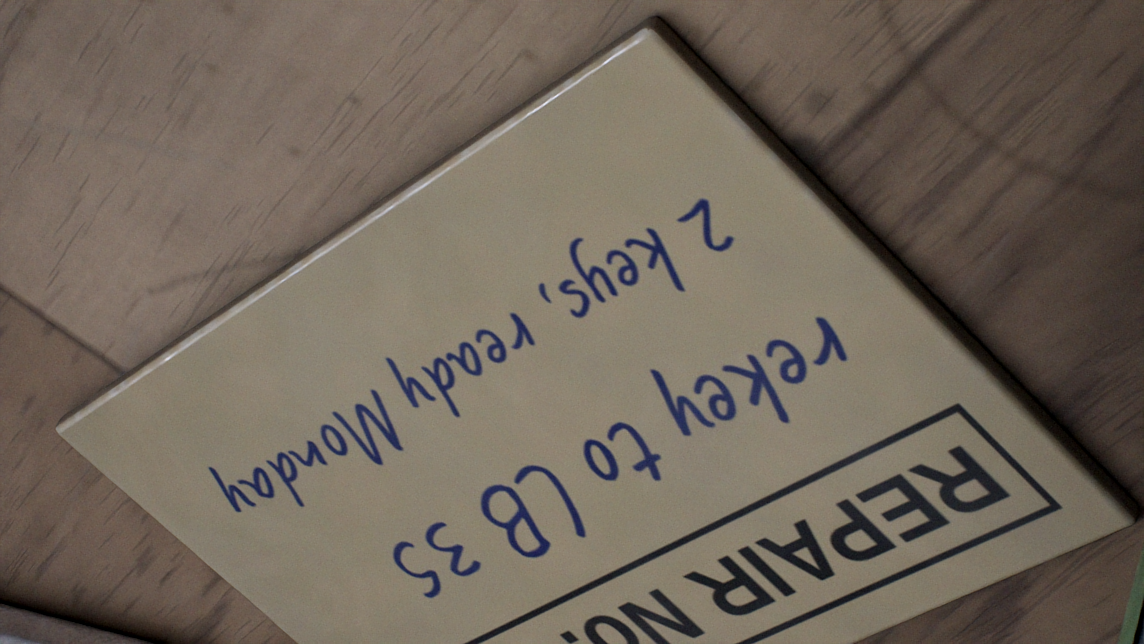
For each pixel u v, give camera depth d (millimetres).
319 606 392
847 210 314
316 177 340
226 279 358
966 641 357
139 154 348
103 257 363
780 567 354
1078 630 348
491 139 322
